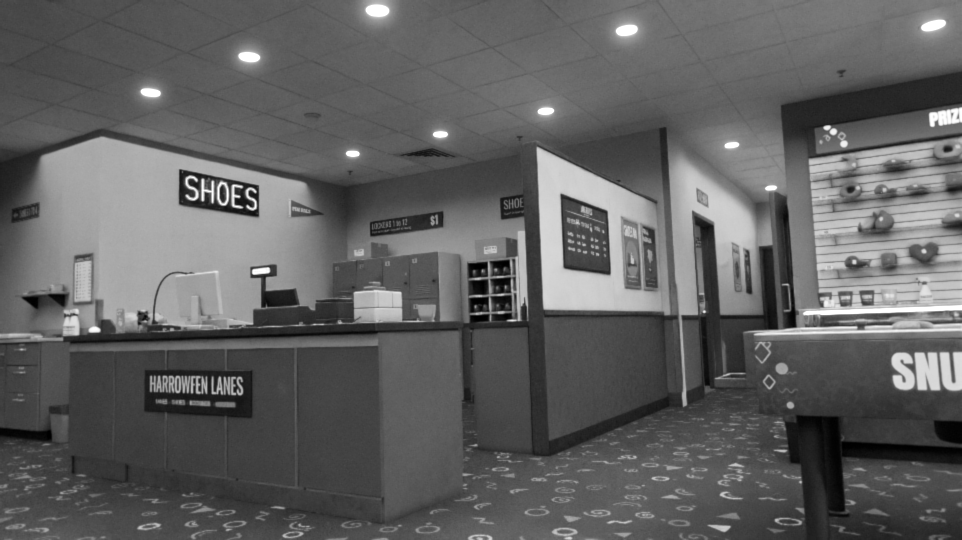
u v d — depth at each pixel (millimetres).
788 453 4201
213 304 3777
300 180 8535
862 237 5889
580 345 4939
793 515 2878
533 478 3744
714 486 3427
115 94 5507
